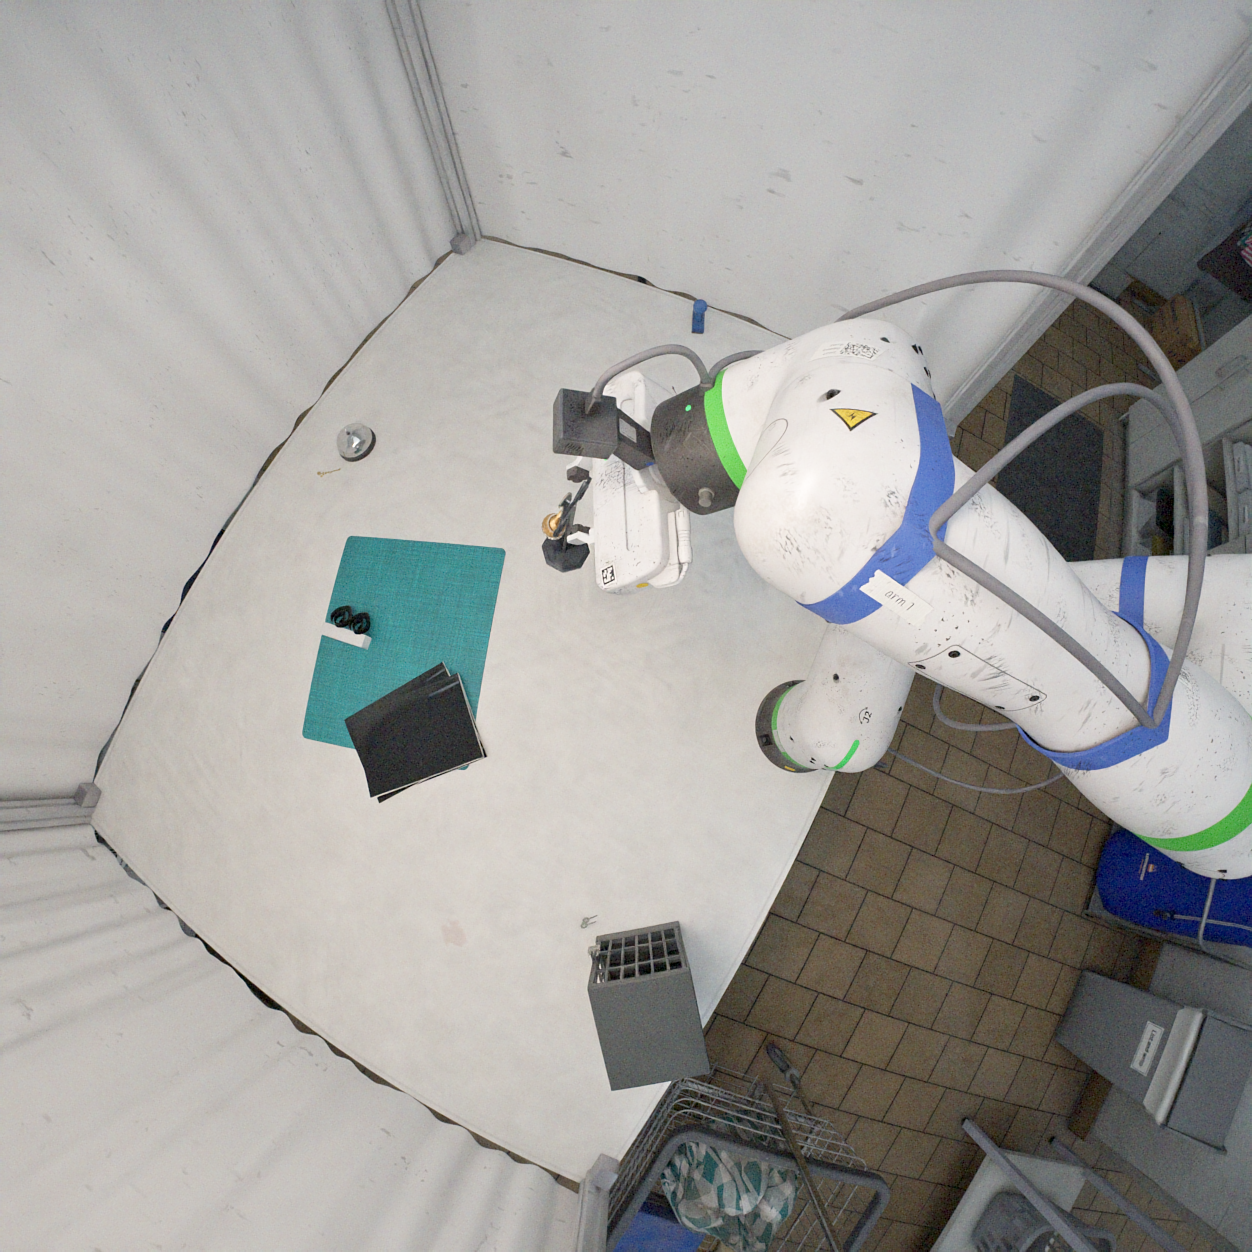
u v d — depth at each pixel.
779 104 0.568
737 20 0.474
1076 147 0.419
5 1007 0.352
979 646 0.201
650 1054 0.517
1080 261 0.511
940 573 0.189
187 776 0.765
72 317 0.451
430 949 0.711
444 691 0.788
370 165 0.745
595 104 0.669
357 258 0.851
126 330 0.534
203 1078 0.465
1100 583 0.391
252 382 0.793
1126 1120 1.094
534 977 0.704
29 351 0.421
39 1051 0.339
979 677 0.216
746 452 0.316
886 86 0.473
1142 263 2.161
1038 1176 1.076
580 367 0.971
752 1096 1.066
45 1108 0.298
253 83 0.476
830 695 0.583
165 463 0.701
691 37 0.517
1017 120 0.431
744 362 0.317
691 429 0.334
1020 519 0.196
